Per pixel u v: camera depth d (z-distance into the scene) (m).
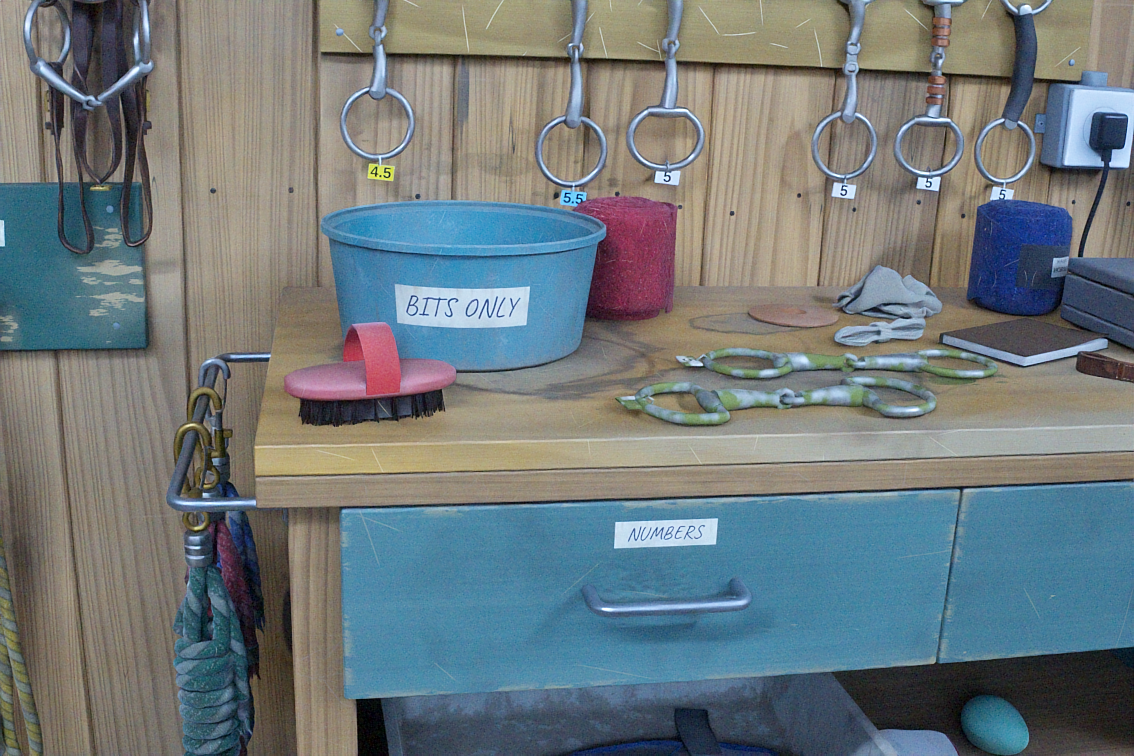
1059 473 0.927
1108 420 0.936
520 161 1.295
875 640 0.944
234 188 1.254
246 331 1.298
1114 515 0.950
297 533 0.861
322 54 1.231
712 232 1.352
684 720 1.325
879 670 1.477
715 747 1.259
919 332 1.150
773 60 1.289
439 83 1.259
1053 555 0.951
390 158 1.238
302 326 1.131
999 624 0.960
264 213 1.267
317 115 1.255
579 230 1.116
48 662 1.364
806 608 0.926
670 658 0.918
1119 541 0.958
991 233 1.267
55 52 1.188
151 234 1.253
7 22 1.171
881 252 1.391
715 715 1.362
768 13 1.275
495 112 1.277
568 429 0.874
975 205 1.394
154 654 1.382
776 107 1.324
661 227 1.161
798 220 1.364
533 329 1.003
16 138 1.203
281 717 1.431
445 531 0.860
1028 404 0.971
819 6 1.281
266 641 1.400
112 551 1.340
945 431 0.901
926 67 1.319
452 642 0.885
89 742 1.400
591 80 1.285
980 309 1.303
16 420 1.282
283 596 1.388
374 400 0.868
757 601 0.917
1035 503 0.934
